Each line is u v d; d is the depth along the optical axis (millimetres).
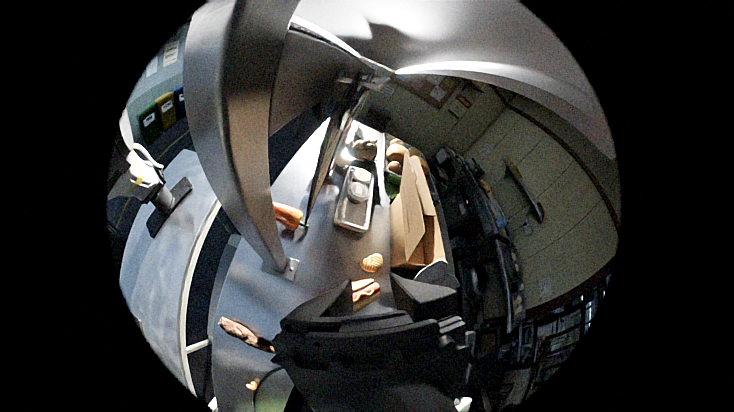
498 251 918
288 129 1884
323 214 345
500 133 1502
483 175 1785
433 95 1627
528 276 728
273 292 203
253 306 169
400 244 322
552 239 584
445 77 1355
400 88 1655
